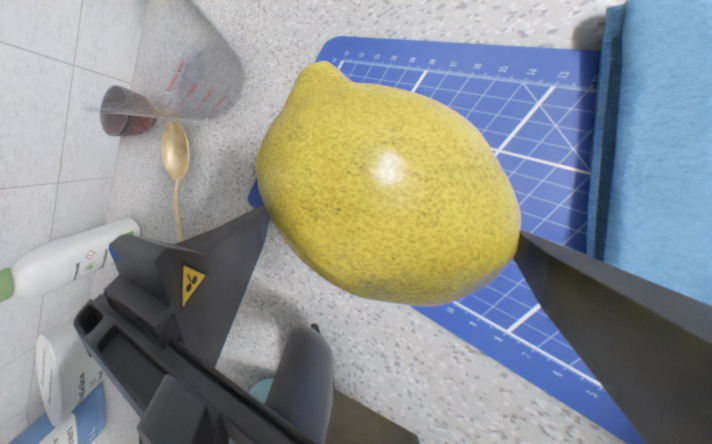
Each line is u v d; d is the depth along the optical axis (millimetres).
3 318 367
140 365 61
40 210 348
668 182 91
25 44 261
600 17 107
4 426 456
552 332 114
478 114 130
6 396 431
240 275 92
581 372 109
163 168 321
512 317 122
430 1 144
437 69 140
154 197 335
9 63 256
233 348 243
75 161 364
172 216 308
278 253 210
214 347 79
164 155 299
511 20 123
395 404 156
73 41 298
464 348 135
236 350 241
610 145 104
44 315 431
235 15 241
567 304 50
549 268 53
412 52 148
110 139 400
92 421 412
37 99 291
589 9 108
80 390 296
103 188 429
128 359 64
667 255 91
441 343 141
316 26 188
